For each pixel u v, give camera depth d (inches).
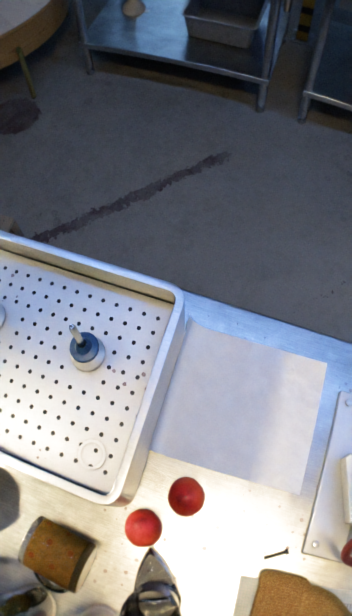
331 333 67.39
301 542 27.18
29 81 81.04
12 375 26.06
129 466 22.80
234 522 27.71
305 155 79.34
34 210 75.26
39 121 82.68
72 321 27.28
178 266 71.33
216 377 31.10
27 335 26.95
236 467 28.95
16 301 27.74
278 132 81.23
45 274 28.40
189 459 29.15
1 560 26.57
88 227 73.92
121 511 27.95
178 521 27.75
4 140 81.18
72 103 84.22
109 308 27.57
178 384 30.78
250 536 27.38
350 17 95.58
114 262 71.61
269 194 76.18
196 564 26.77
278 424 29.90
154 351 26.62
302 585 24.94
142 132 81.16
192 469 28.94
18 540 27.11
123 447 24.65
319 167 78.40
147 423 24.77
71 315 27.41
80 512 27.89
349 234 73.50
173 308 25.88
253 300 69.29
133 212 74.89
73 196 76.16
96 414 25.30
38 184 77.21
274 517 27.79
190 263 71.51
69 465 24.26
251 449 29.36
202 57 77.75
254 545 27.17
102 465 24.29
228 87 85.46
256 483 28.59
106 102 84.12
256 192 76.31
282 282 70.36
